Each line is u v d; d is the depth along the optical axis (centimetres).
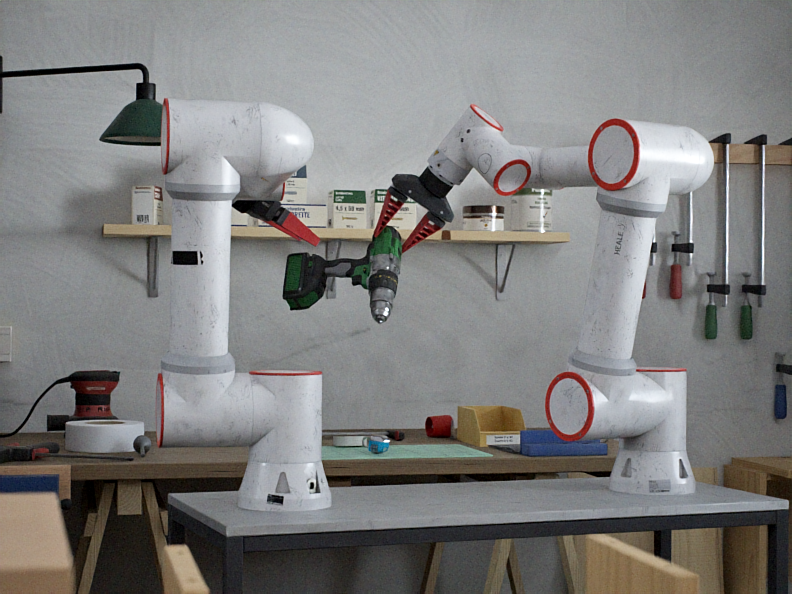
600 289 248.7
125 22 351.5
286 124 229.9
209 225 229.0
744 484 370.1
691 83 380.7
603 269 248.2
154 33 352.9
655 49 378.6
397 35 365.0
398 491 258.8
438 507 238.8
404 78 365.2
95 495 331.8
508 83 370.8
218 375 232.0
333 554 361.5
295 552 359.5
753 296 383.7
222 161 227.3
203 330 231.0
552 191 361.9
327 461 286.8
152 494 287.3
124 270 351.2
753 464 369.8
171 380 231.9
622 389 250.6
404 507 238.5
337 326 361.7
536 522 235.1
